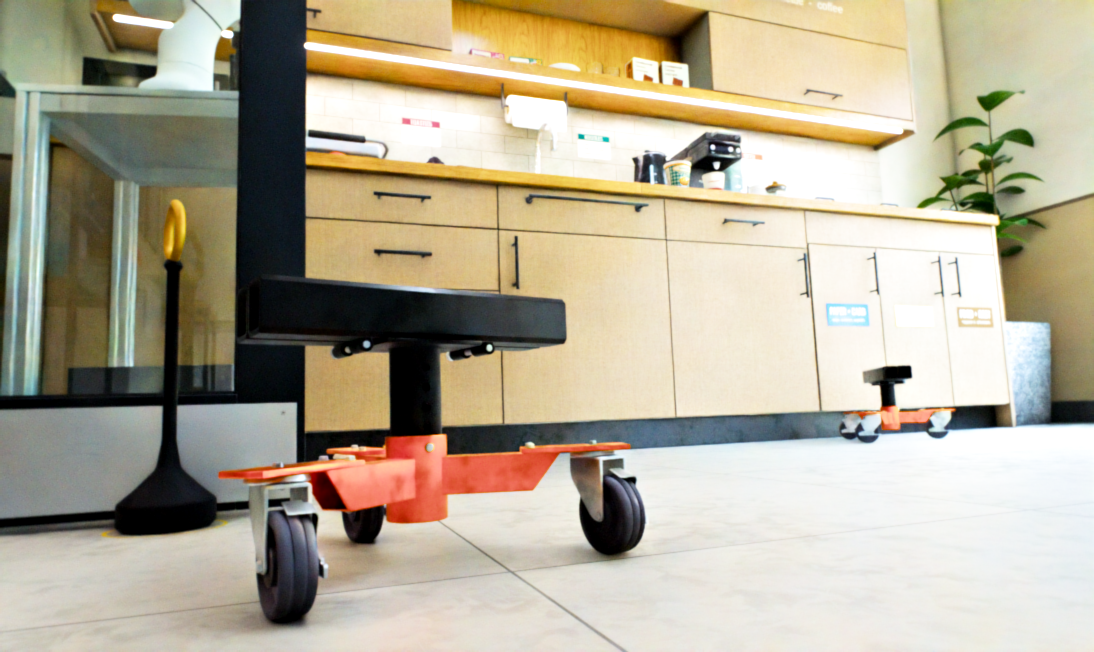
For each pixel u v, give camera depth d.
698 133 3.160
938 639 0.361
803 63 3.118
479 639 0.388
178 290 0.897
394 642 0.388
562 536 0.706
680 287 2.368
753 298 2.469
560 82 2.717
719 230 2.452
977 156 3.622
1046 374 3.119
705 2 2.964
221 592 0.519
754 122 3.189
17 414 0.865
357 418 1.944
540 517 0.843
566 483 1.247
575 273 2.235
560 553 0.620
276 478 0.455
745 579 0.502
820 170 3.389
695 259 2.403
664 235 2.370
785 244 2.548
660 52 3.149
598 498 0.607
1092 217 3.095
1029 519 0.705
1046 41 3.291
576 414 2.178
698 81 3.038
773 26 3.081
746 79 2.993
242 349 0.970
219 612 0.463
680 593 0.470
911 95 3.334
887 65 3.302
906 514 0.765
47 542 0.786
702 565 0.552
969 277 2.862
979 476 1.114
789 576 0.506
